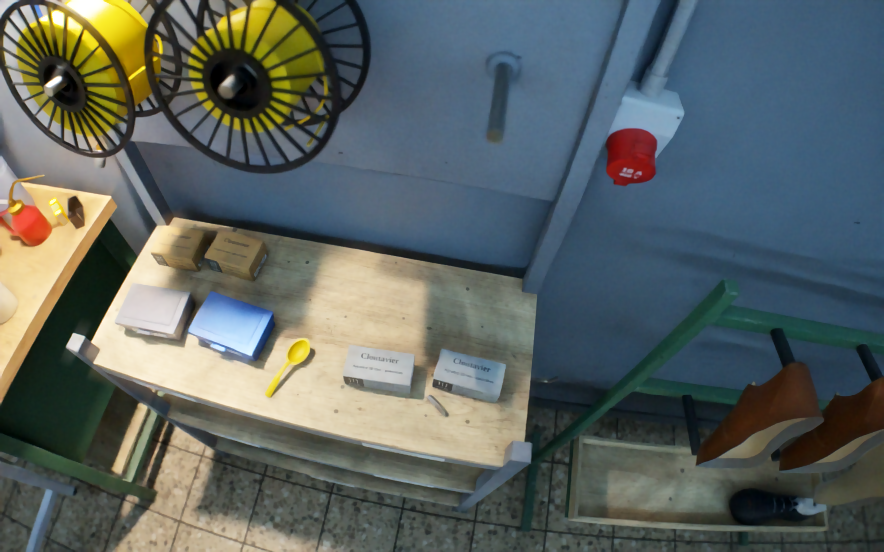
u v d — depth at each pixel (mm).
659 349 760
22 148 963
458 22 529
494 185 750
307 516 1424
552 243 819
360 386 828
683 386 875
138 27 523
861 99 515
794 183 671
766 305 961
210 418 1111
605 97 559
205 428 1096
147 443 1341
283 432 1110
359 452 1097
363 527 1418
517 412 816
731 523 1068
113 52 457
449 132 677
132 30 514
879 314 895
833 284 850
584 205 829
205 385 804
